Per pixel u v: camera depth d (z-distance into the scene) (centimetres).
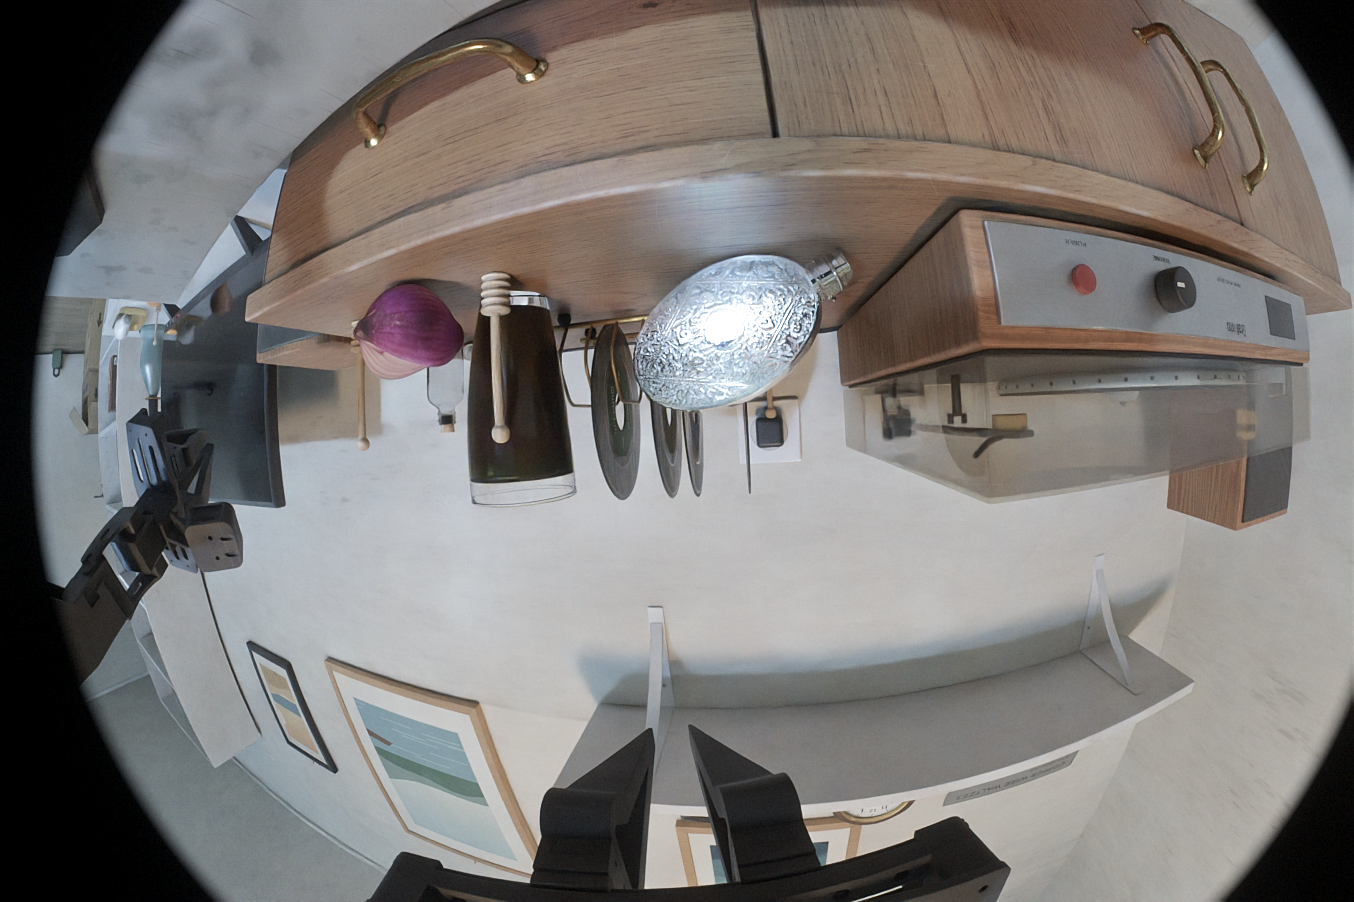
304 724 74.3
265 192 36.6
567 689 66.1
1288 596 25.1
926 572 60.4
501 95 19.4
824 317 49.5
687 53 18.5
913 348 26.3
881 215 21.5
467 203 18.6
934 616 60.6
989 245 16.8
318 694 74.1
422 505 66.7
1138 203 15.6
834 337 60.0
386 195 20.3
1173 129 15.5
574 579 64.8
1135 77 15.5
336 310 25.3
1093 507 57.4
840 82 18.0
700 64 18.5
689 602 63.4
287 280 20.0
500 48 16.2
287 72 9.0
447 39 19.6
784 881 6.6
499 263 24.4
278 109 10.9
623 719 60.9
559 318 39.1
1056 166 16.1
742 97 18.4
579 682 65.8
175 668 53.0
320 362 44.7
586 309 38.7
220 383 44.4
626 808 9.9
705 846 64.5
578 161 19.3
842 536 61.2
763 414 60.4
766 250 27.2
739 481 62.0
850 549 61.2
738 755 12.5
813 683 62.6
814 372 60.5
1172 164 15.9
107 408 57.4
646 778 13.1
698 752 13.1
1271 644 26.3
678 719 61.1
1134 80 15.6
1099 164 16.8
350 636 70.7
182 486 20.1
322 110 12.9
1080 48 16.0
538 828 69.5
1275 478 25.9
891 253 27.7
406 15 9.8
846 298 40.6
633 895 6.3
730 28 18.2
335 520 69.2
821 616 62.0
